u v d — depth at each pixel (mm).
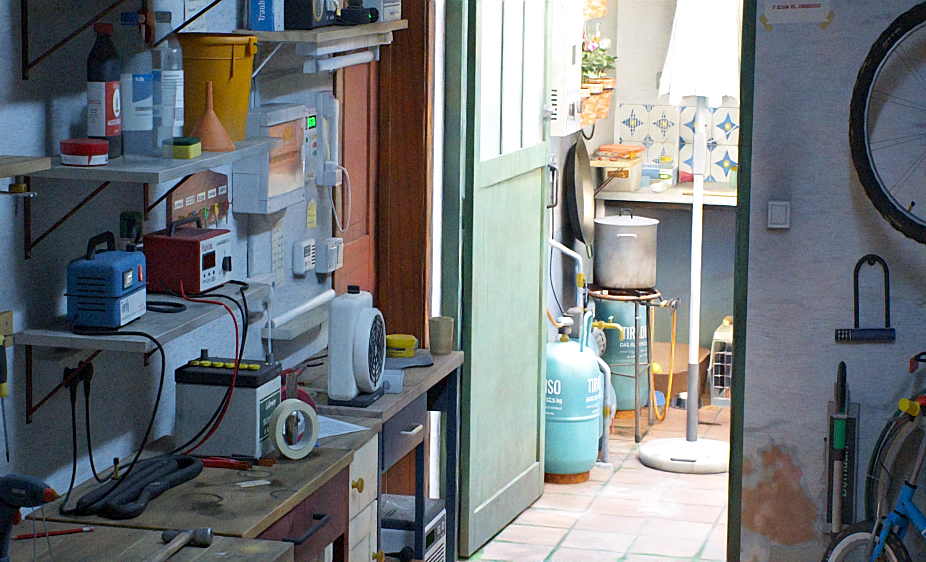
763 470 7870
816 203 7723
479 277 8387
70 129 5053
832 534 7646
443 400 6881
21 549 4608
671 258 11565
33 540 4673
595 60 10126
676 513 9117
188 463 5266
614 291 10483
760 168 7755
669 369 11571
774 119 7725
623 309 10712
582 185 10611
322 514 5232
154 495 5002
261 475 5235
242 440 5374
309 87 6686
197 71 5274
